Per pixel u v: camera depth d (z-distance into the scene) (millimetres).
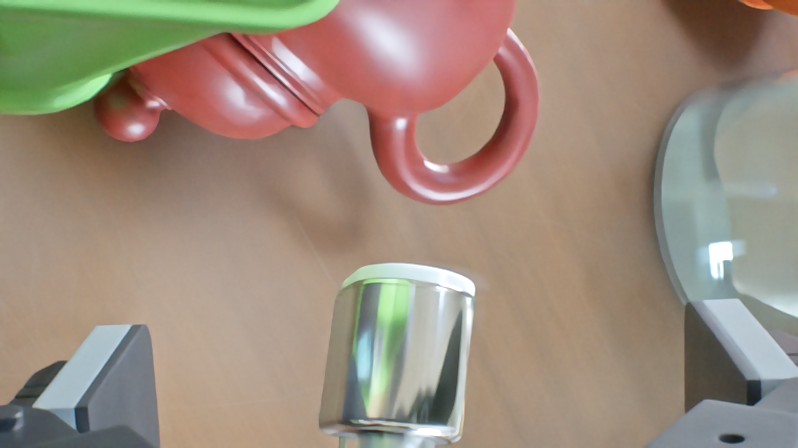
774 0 452
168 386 300
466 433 360
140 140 303
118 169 298
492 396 368
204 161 314
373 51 255
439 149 366
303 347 326
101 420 163
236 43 260
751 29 477
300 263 329
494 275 374
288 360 323
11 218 279
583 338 396
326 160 338
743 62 471
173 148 308
